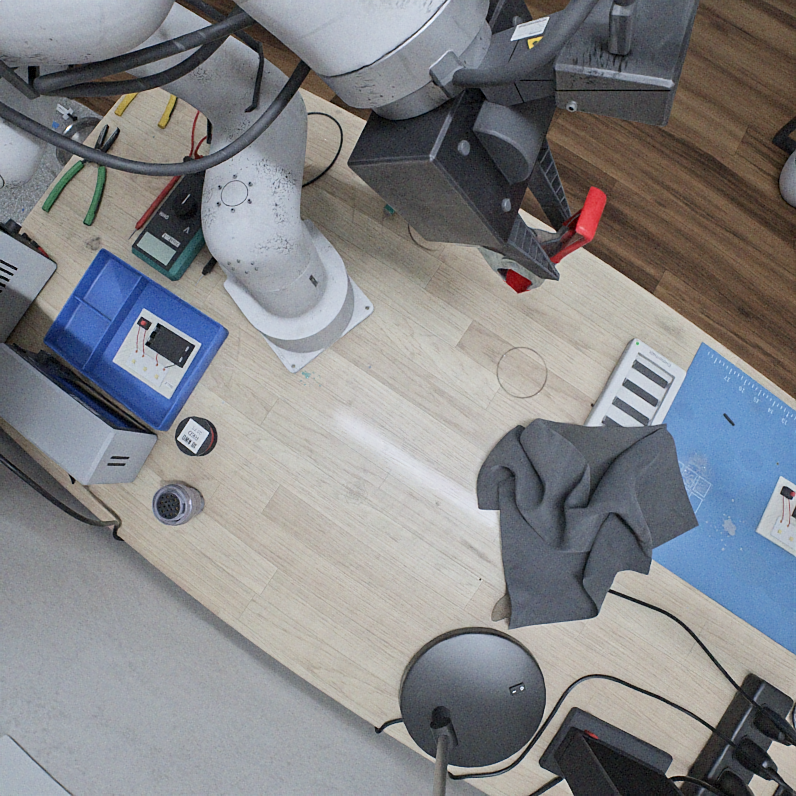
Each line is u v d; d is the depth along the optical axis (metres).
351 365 0.634
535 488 0.580
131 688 0.402
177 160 0.684
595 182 1.568
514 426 0.618
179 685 0.450
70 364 0.620
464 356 0.631
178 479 0.622
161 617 0.542
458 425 0.620
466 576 0.595
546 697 0.571
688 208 1.547
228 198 0.365
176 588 0.629
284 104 0.243
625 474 0.544
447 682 0.557
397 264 0.650
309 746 0.485
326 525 0.609
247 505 0.615
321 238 0.578
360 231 0.658
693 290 1.508
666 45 0.150
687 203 1.549
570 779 0.490
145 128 0.695
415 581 0.596
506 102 0.203
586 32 0.161
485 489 0.599
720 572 0.581
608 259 1.530
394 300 0.644
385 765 0.531
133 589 0.556
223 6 1.723
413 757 0.582
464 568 0.597
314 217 0.663
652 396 0.601
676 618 0.573
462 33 0.174
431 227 0.259
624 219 1.547
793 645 0.563
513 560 0.592
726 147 1.575
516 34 0.184
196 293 0.654
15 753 0.279
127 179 0.684
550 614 0.584
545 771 0.557
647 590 0.584
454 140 0.202
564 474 0.582
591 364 0.625
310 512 0.612
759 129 1.582
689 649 0.571
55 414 0.521
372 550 0.603
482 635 0.567
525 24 0.183
